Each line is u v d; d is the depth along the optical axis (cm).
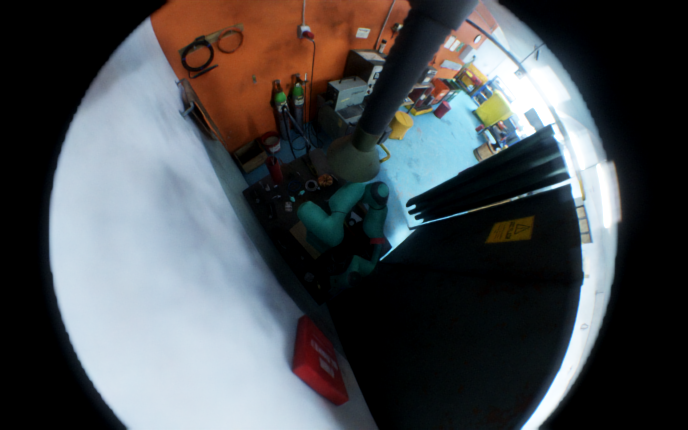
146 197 14.9
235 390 11.5
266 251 78.1
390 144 227.2
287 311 49.2
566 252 18.2
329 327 88.2
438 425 16.6
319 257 103.3
